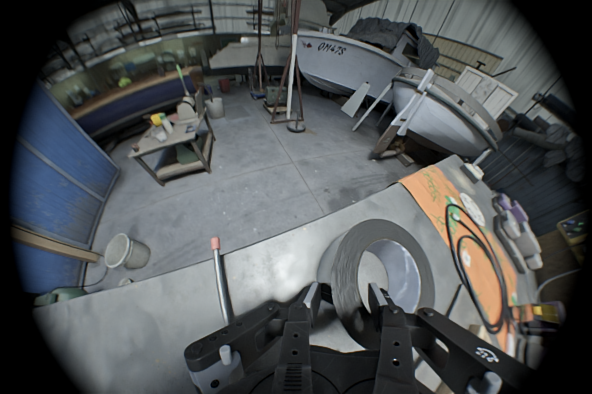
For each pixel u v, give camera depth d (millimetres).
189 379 53
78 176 522
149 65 3471
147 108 1226
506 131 1641
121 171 1145
